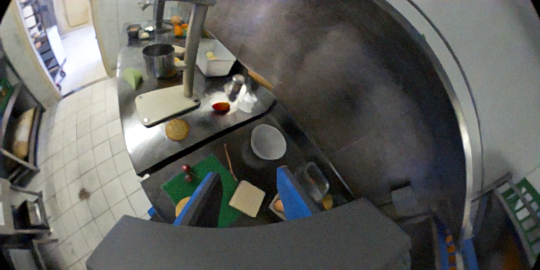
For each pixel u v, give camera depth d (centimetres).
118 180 55.1
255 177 42.8
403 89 25.7
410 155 30.4
